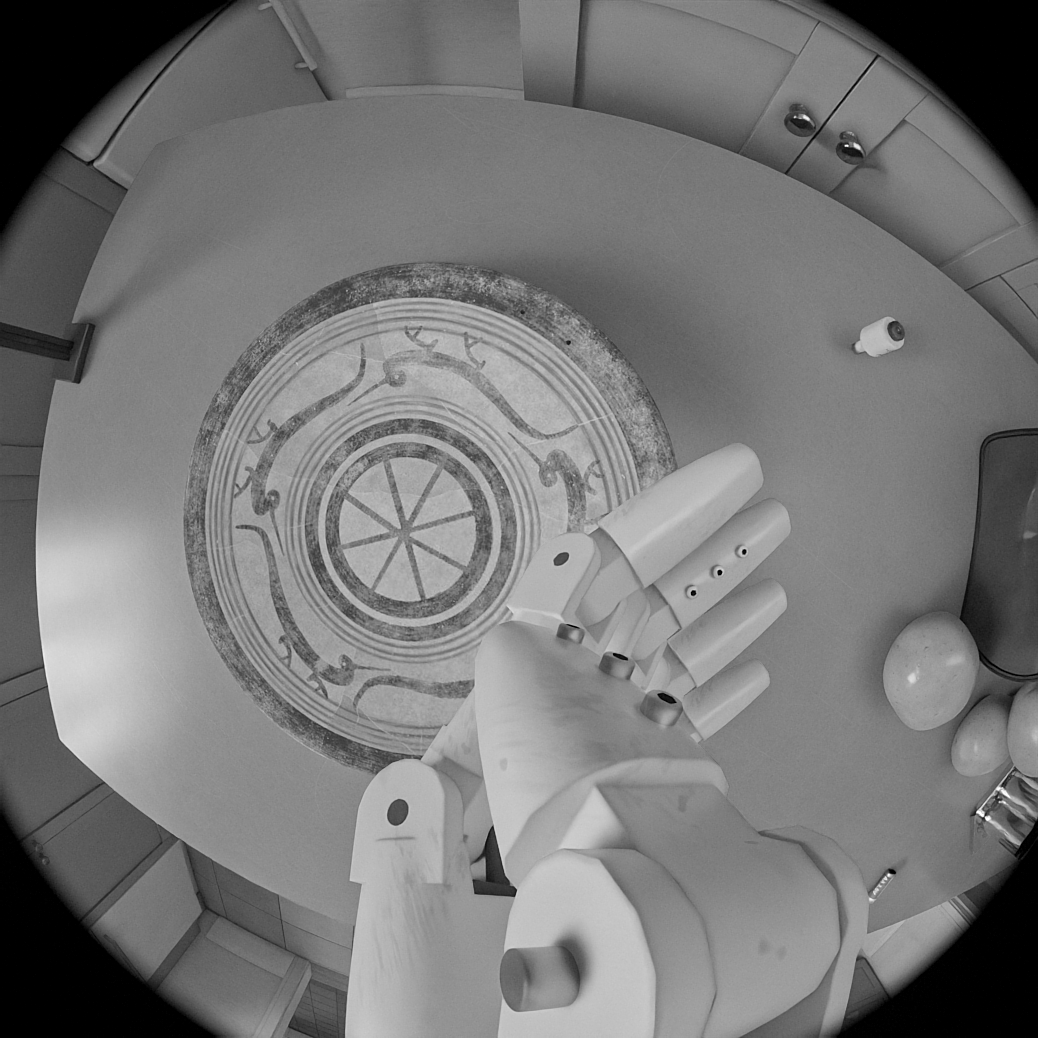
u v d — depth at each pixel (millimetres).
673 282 244
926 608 251
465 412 235
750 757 263
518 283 210
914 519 247
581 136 237
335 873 283
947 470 243
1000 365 232
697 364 247
